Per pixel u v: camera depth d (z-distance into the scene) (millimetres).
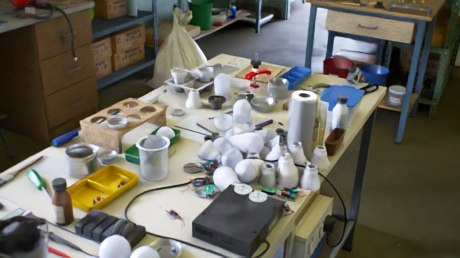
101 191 1250
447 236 2361
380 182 2761
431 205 2582
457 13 3191
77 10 2899
